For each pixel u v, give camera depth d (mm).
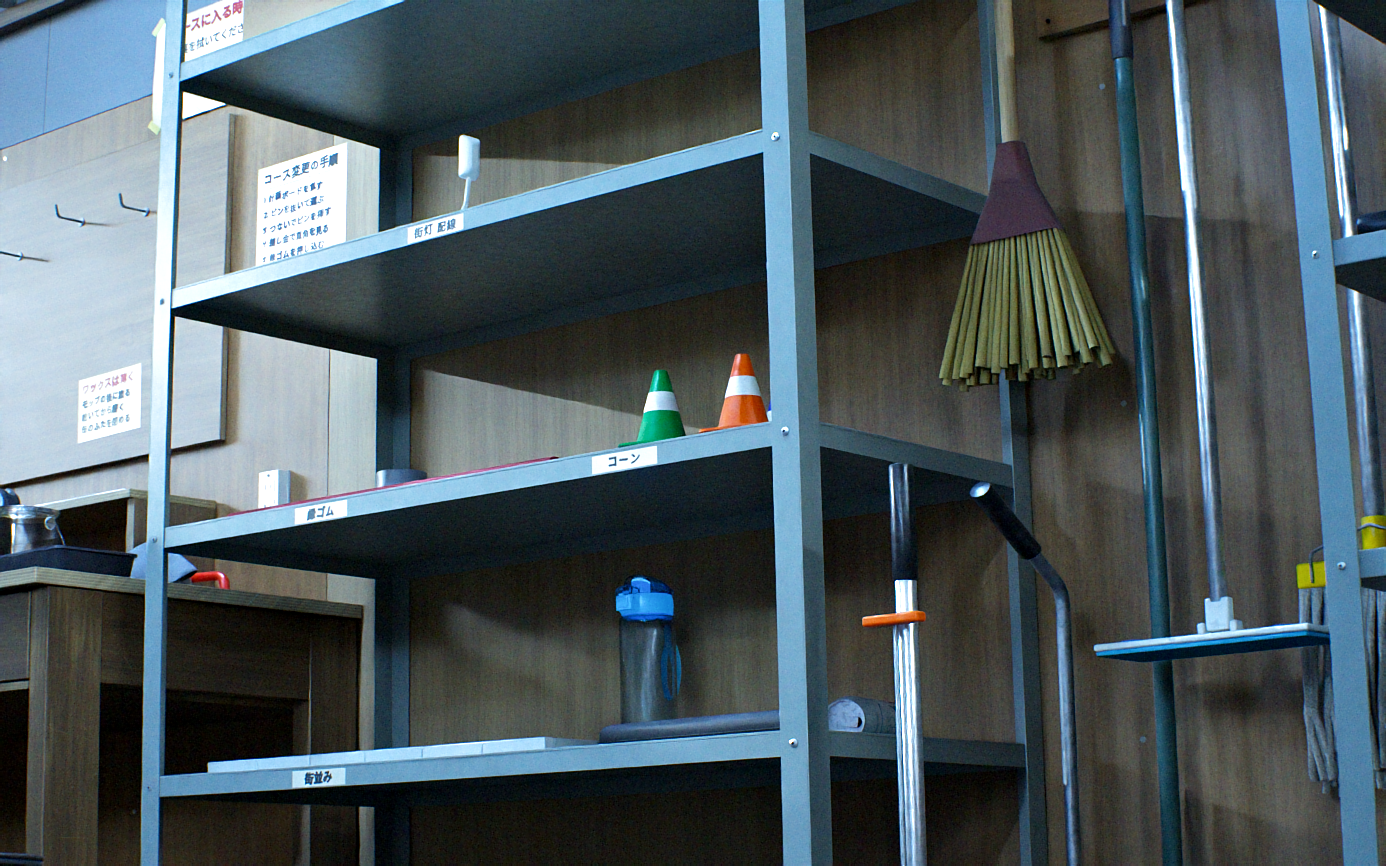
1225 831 2731
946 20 3170
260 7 3458
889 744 2670
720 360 3319
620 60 3475
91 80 4368
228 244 4021
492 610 3512
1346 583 2153
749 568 3228
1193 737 2777
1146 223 2930
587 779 3335
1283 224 2812
